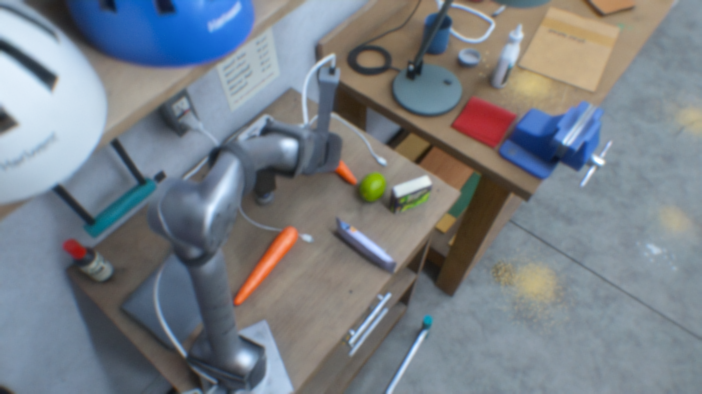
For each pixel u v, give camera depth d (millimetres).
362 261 959
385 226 1002
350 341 936
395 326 1791
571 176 2151
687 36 2651
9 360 981
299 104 1194
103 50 560
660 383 1670
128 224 1013
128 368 1388
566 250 1952
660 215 2035
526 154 1082
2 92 406
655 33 2668
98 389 1321
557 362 1713
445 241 1759
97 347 1204
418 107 1159
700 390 1656
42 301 961
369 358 1712
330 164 917
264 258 932
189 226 457
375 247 916
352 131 1144
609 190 2107
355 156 1103
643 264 1914
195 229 456
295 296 921
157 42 523
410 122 1159
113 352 1276
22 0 624
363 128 1458
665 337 1756
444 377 1690
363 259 961
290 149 629
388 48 1302
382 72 1245
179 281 927
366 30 1312
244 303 915
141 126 908
